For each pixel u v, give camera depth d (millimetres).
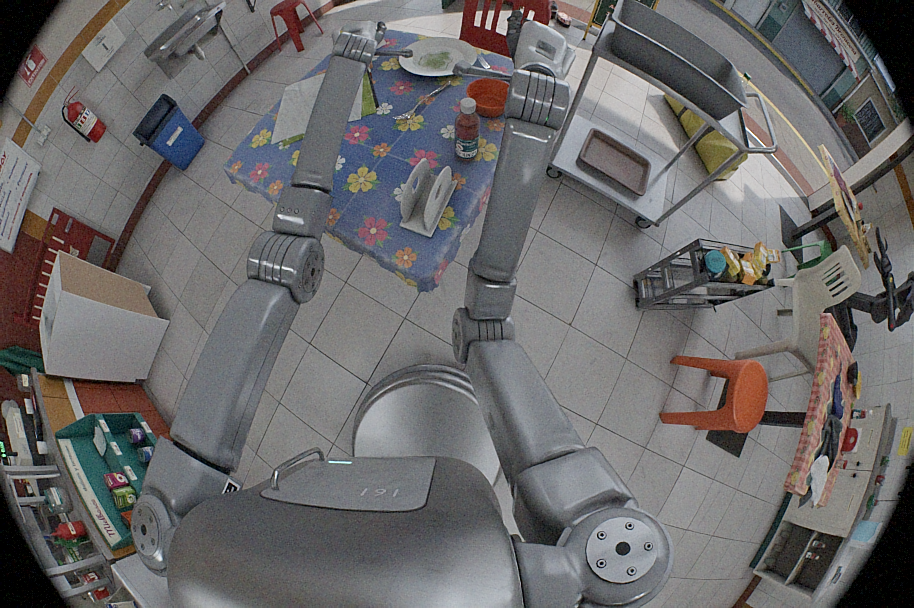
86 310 681
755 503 971
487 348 490
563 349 1254
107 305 814
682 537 994
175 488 196
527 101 323
